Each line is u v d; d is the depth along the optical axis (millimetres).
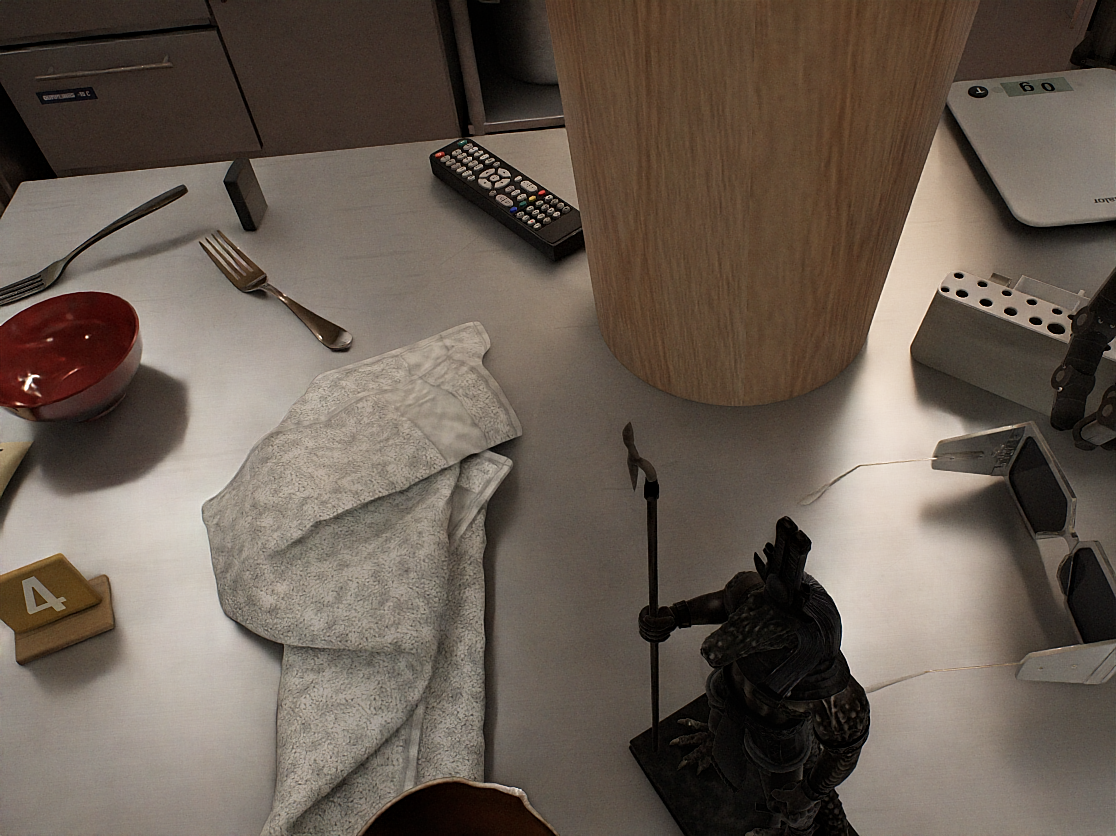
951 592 560
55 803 521
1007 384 646
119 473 676
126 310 715
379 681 528
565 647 557
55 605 580
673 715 513
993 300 630
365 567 567
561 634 563
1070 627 539
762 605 319
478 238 820
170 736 541
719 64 453
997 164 798
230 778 522
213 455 680
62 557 557
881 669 532
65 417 666
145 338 770
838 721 330
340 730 505
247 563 565
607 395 686
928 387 666
